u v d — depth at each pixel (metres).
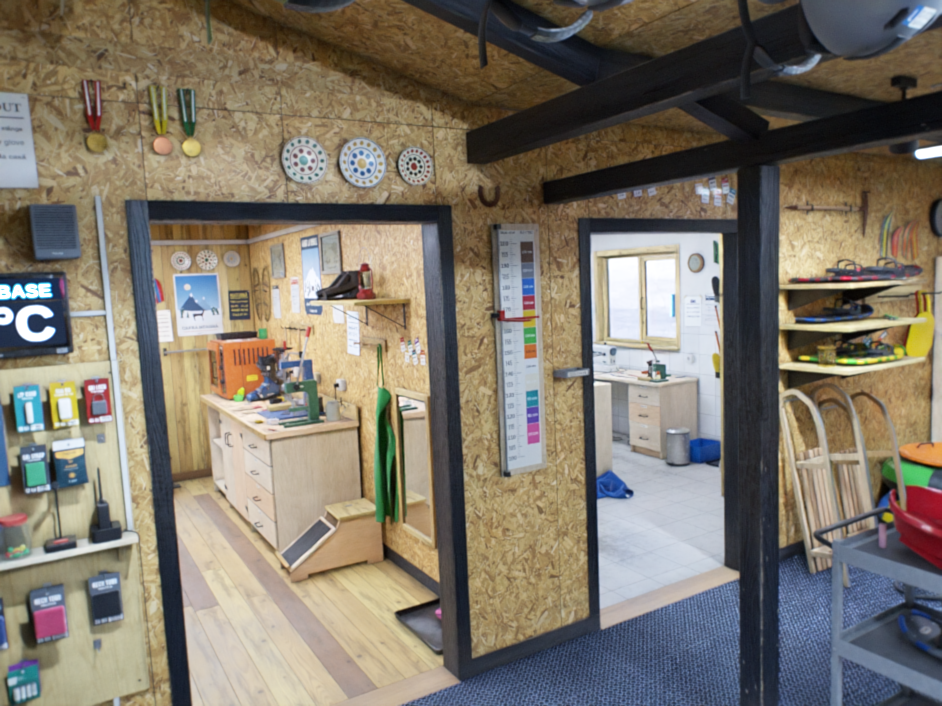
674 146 3.802
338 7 0.686
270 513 4.862
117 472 2.504
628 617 3.858
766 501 2.493
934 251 5.211
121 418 2.488
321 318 5.558
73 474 2.375
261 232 6.794
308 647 3.689
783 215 4.303
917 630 2.424
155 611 2.615
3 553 2.345
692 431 7.245
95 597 2.453
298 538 4.771
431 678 3.350
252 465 5.183
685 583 4.245
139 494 2.560
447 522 3.279
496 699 3.170
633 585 4.249
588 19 0.812
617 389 8.268
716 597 4.060
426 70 2.888
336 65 2.827
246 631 3.891
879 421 4.989
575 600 3.657
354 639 3.751
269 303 6.716
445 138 3.097
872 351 4.218
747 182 2.411
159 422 2.572
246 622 3.996
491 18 2.210
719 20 2.222
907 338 4.950
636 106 2.256
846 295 4.636
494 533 3.369
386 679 3.359
